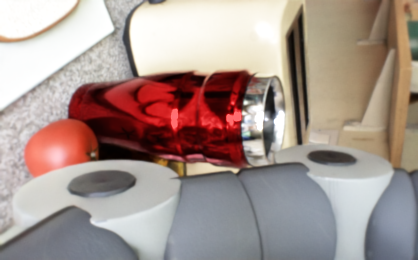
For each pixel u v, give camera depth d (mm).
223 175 54
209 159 280
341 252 58
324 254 53
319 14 1530
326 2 1663
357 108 852
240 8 349
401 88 555
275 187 53
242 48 351
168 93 281
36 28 282
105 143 338
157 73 308
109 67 394
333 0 1667
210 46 363
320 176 56
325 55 1152
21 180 301
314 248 52
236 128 256
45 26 289
